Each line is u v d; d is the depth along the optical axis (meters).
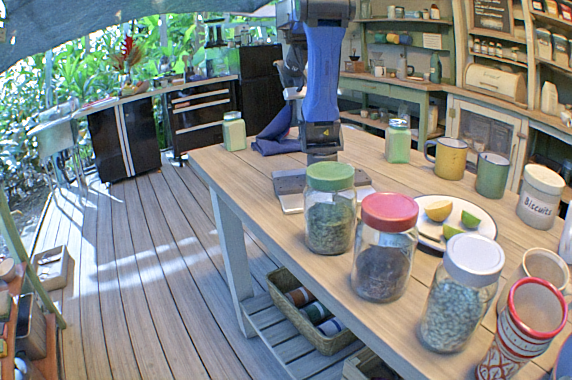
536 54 1.149
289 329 0.984
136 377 0.996
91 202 2.531
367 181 0.637
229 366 1.101
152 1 2.617
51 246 1.861
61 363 0.952
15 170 3.101
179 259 1.761
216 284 1.564
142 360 1.087
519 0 1.096
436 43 1.888
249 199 0.637
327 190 0.414
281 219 0.561
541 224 0.439
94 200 2.566
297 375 0.811
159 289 1.522
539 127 1.136
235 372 1.074
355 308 0.362
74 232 2.051
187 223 2.127
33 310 0.914
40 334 0.882
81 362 0.998
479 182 0.591
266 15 4.024
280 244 0.494
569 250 0.328
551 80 1.184
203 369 1.080
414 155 0.821
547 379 0.177
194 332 1.265
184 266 1.701
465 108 1.562
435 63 1.821
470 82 1.516
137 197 2.557
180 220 2.168
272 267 1.676
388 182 0.673
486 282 0.223
